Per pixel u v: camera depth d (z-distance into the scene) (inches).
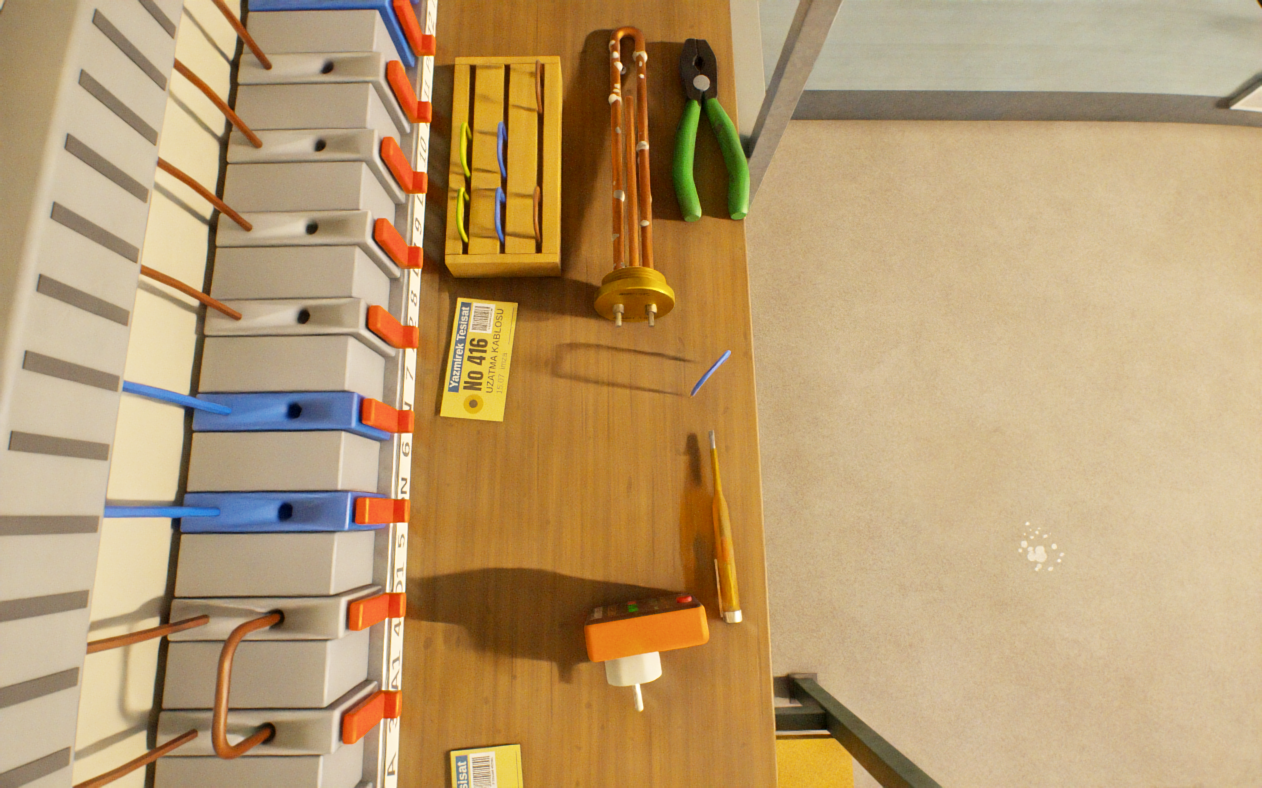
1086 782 46.82
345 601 7.43
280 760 7.04
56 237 4.98
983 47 48.78
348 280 8.20
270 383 7.92
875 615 49.17
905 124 58.03
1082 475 51.55
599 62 20.23
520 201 17.94
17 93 5.02
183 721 7.07
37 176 4.87
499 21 20.52
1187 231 56.16
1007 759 47.12
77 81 5.17
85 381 5.25
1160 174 57.30
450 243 17.66
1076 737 47.46
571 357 18.22
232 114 7.86
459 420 17.82
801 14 23.53
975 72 51.64
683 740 16.18
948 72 51.63
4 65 5.08
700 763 16.07
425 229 18.99
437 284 18.63
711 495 17.46
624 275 16.61
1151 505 51.10
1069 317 54.35
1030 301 54.61
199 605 7.33
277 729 7.06
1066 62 50.44
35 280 4.79
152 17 6.05
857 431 52.12
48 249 4.91
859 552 50.14
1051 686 48.20
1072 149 57.71
